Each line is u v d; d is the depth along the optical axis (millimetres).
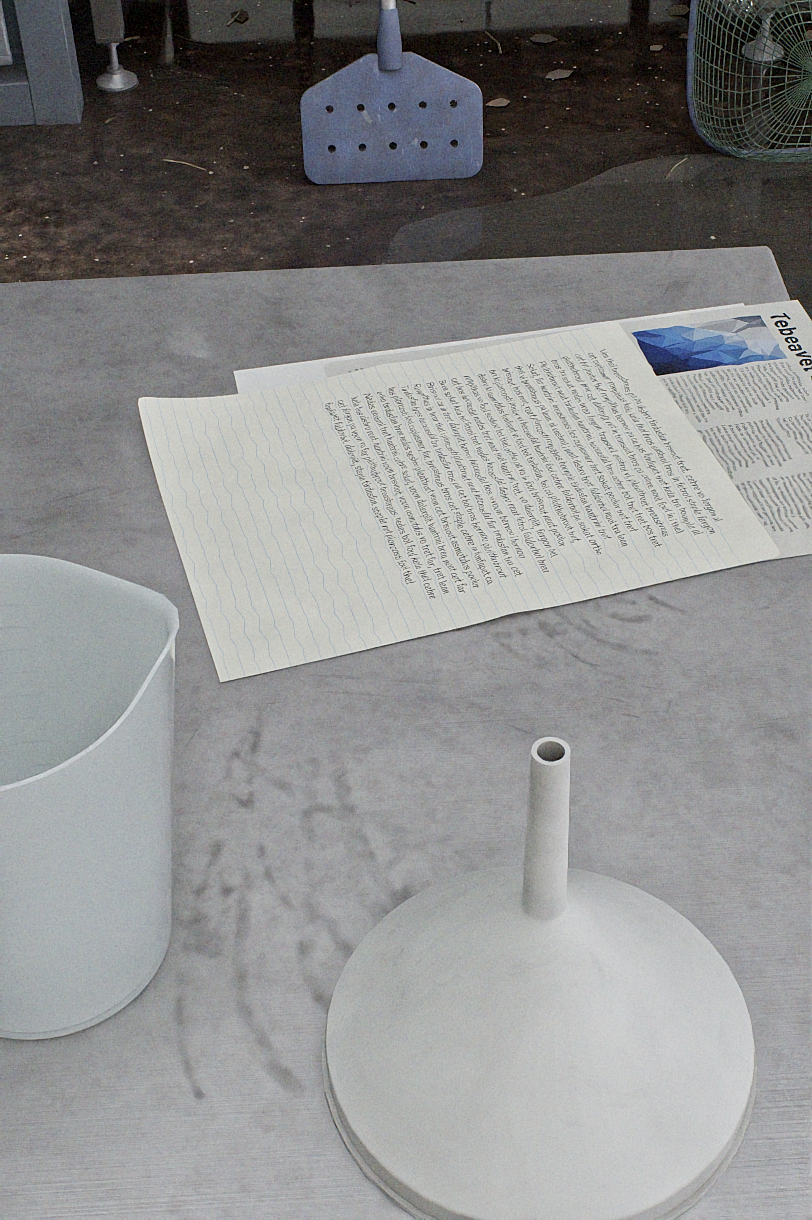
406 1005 614
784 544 858
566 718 777
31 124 3138
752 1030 656
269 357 990
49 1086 646
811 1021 658
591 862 717
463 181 2949
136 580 853
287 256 2787
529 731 772
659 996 606
